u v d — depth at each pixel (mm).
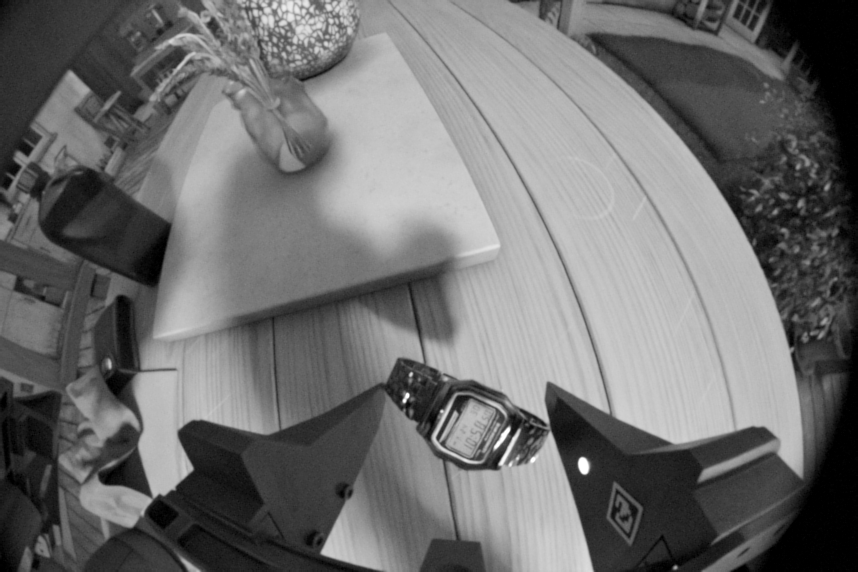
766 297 114
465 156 249
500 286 195
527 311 184
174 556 156
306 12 221
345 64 338
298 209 239
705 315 137
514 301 189
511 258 201
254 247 235
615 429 55
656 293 158
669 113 1000
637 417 133
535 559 114
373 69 312
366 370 196
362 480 166
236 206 266
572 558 106
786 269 294
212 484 53
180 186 370
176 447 203
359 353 202
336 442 80
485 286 198
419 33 388
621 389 144
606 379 150
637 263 171
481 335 186
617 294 168
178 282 248
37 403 90
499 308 190
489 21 366
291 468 60
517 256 200
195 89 591
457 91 292
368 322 210
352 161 246
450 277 208
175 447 202
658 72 1051
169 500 51
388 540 144
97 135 2392
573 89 256
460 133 262
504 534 128
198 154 346
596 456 55
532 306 184
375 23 450
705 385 120
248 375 217
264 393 207
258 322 234
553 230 200
